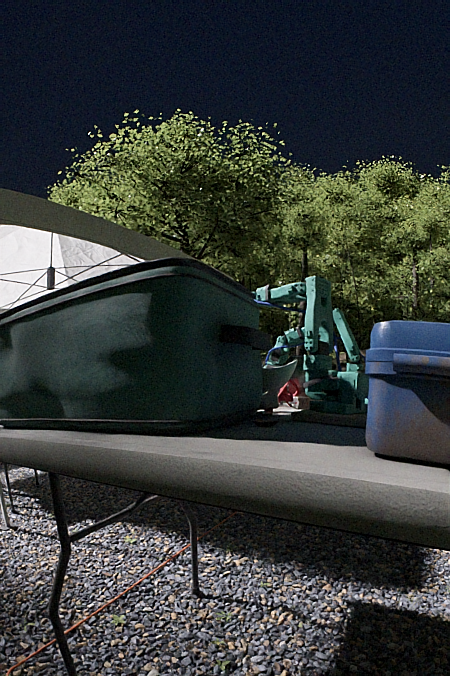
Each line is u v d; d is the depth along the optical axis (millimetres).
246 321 496
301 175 27649
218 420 462
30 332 476
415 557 1530
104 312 398
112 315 393
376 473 249
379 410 281
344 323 749
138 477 352
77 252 3619
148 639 1068
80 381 444
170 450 336
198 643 1062
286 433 435
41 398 503
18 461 481
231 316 452
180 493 329
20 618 1139
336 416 517
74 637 1058
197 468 310
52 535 1822
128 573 1485
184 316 377
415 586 1288
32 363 485
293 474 266
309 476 259
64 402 479
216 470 300
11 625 1096
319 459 294
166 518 2063
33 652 966
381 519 237
